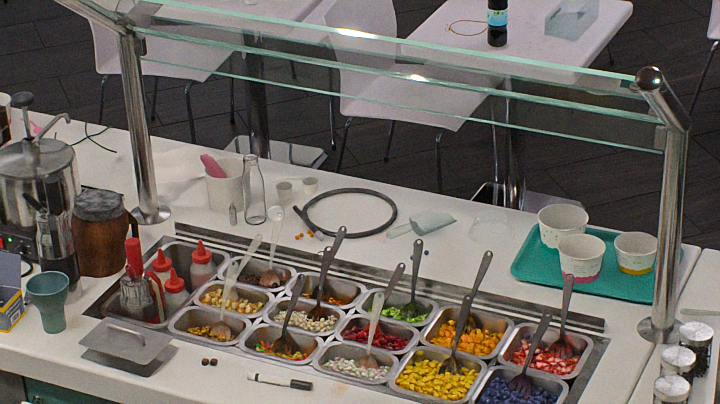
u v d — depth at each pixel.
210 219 3.682
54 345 3.264
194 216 3.697
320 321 3.304
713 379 3.074
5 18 6.924
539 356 3.193
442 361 3.183
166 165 3.896
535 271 3.428
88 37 6.715
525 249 3.484
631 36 6.501
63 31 6.779
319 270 3.471
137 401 3.168
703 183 5.433
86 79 6.356
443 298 3.356
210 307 3.353
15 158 3.511
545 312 3.132
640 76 2.647
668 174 3.002
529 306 3.276
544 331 3.113
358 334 3.249
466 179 5.525
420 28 4.850
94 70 6.427
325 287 3.429
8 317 3.302
